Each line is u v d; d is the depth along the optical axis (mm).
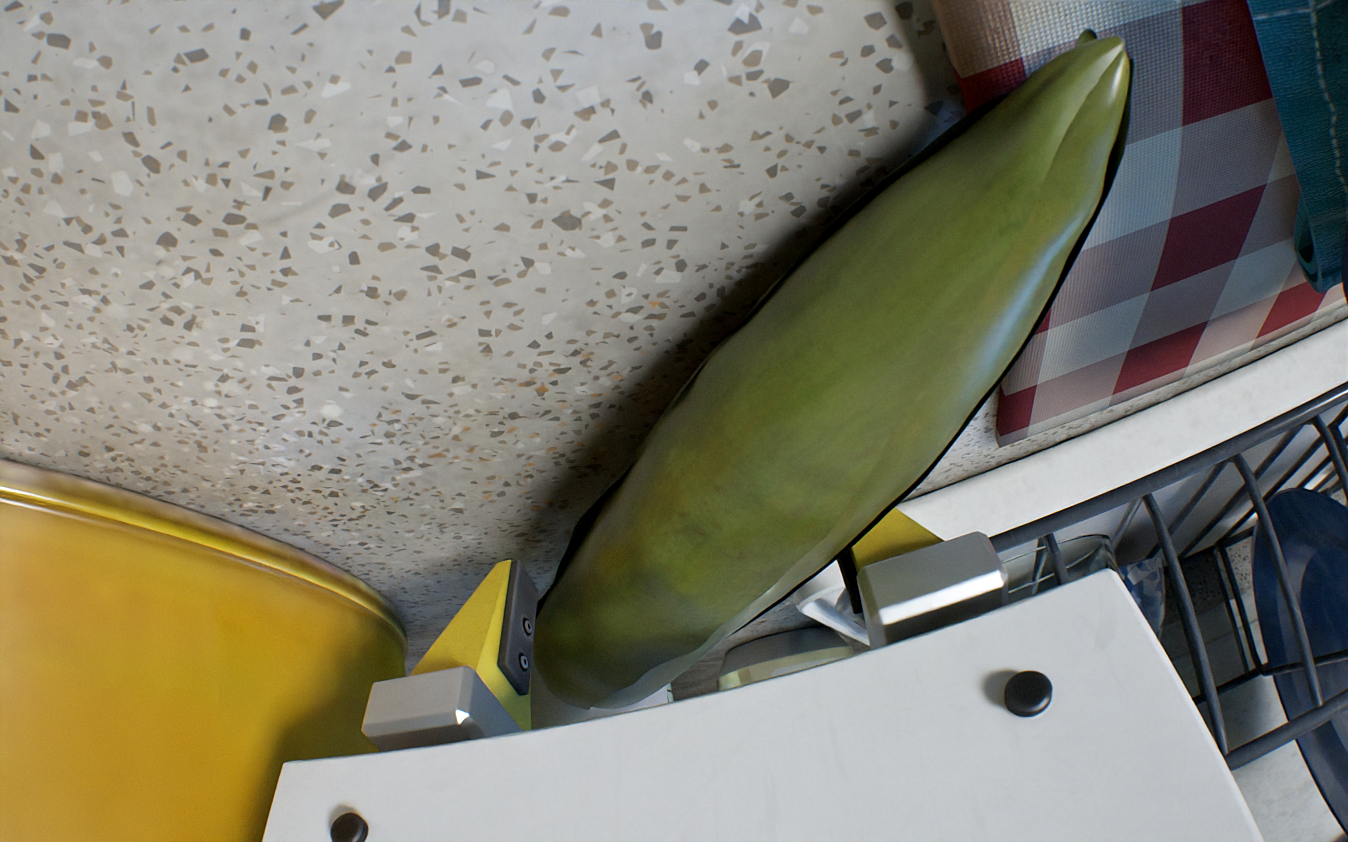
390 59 63
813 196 92
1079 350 136
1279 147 88
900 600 103
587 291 101
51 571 102
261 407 109
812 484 94
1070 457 182
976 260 71
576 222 89
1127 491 181
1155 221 101
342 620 168
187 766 107
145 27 51
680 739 93
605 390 124
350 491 139
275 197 74
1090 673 80
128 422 104
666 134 79
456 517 158
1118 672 78
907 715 85
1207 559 394
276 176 72
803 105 78
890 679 91
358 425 119
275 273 85
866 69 75
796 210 94
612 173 83
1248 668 333
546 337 108
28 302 74
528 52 67
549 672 159
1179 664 392
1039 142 64
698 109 77
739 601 116
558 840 84
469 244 89
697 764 89
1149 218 100
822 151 85
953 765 77
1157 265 113
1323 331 159
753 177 87
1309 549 248
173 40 53
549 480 150
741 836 79
